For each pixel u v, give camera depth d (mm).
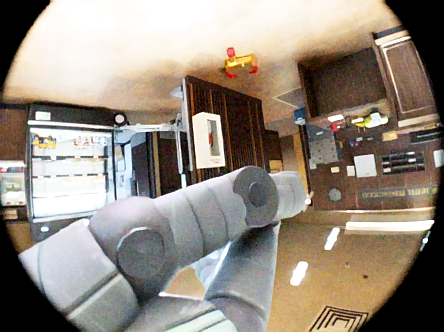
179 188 4919
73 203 3176
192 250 52
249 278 58
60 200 3043
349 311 1552
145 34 1663
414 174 3082
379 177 3530
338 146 3922
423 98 1510
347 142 3804
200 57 2126
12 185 2603
